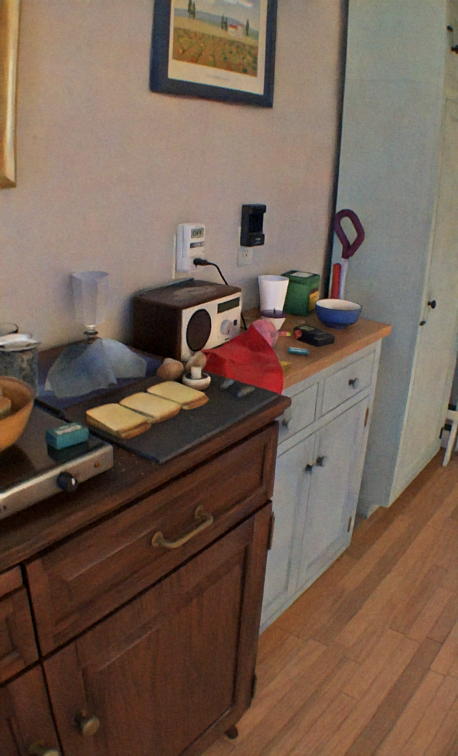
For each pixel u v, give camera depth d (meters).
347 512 1.854
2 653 0.631
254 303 1.814
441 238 1.964
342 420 1.626
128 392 0.980
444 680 1.483
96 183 1.220
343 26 1.844
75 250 1.223
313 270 2.061
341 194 1.992
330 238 2.107
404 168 1.833
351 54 1.826
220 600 1.006
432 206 1.811
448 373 2.431
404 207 1.869
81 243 1.231
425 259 1.871
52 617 0.678
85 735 0.732
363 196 1.945
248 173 1.631
